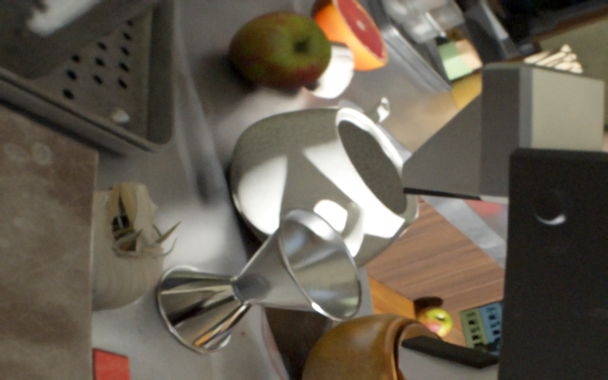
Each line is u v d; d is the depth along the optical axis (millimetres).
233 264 411
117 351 307
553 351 113
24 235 193
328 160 396
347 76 564
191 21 466
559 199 103
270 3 608
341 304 347
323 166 396
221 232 412
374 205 409
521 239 112
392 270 1376
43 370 184
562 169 103
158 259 298
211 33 486
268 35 460
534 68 118
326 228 352
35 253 194
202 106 441
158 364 327
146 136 362
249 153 406
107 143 337
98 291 272
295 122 410
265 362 404
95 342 297
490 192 131
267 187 400
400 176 476
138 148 339
